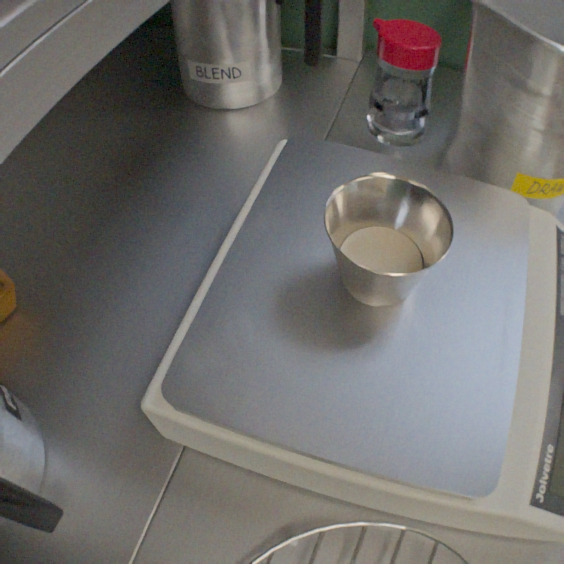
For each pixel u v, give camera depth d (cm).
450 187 34.5
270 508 30.1
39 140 51.9
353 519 29.5
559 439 25.7
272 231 32.5
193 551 28.5
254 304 29.5
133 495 30.6
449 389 26.0
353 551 28.2
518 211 33.2
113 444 32.7
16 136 10.5
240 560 28.1
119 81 57.6
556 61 27.6
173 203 45.2
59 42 10.7
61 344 37.2
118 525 29.3
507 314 28.5
